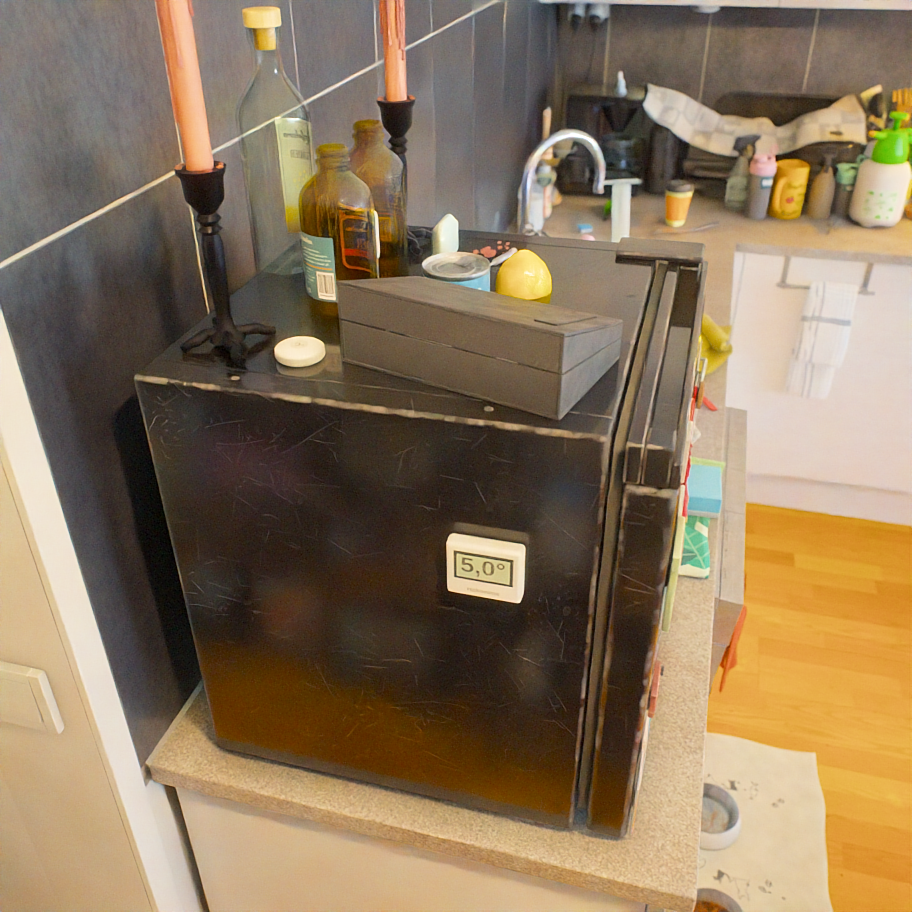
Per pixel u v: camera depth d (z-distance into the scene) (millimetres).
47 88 751
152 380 784
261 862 1140
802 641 2464
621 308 892
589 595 778
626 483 715
